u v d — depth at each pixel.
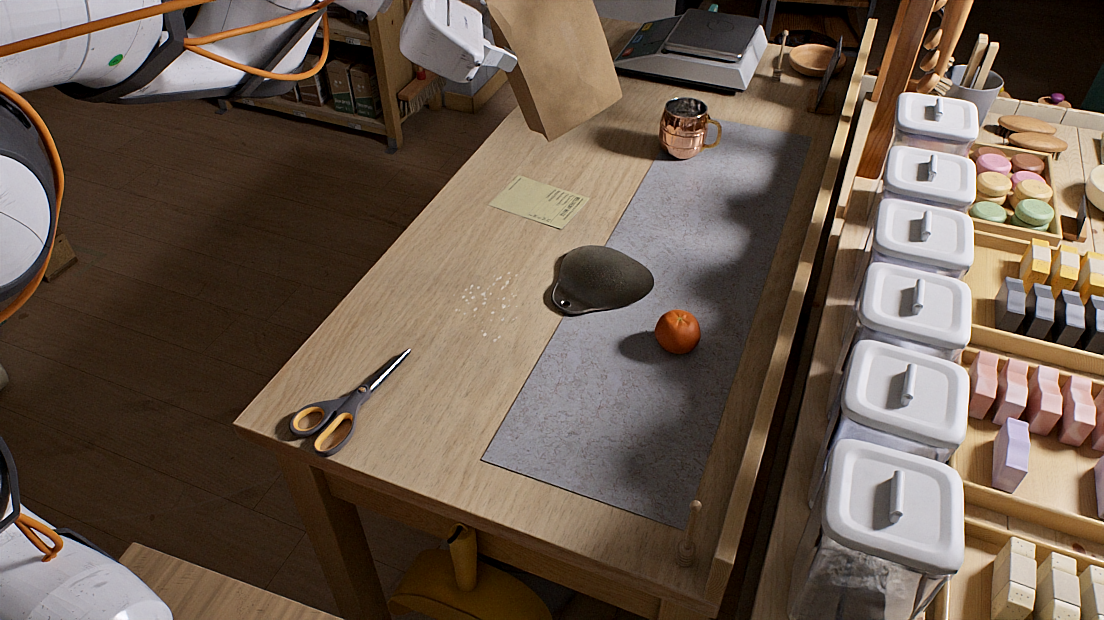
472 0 0.830
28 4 0.426
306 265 2.627
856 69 1.529
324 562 1.268
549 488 0.940
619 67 1.691
